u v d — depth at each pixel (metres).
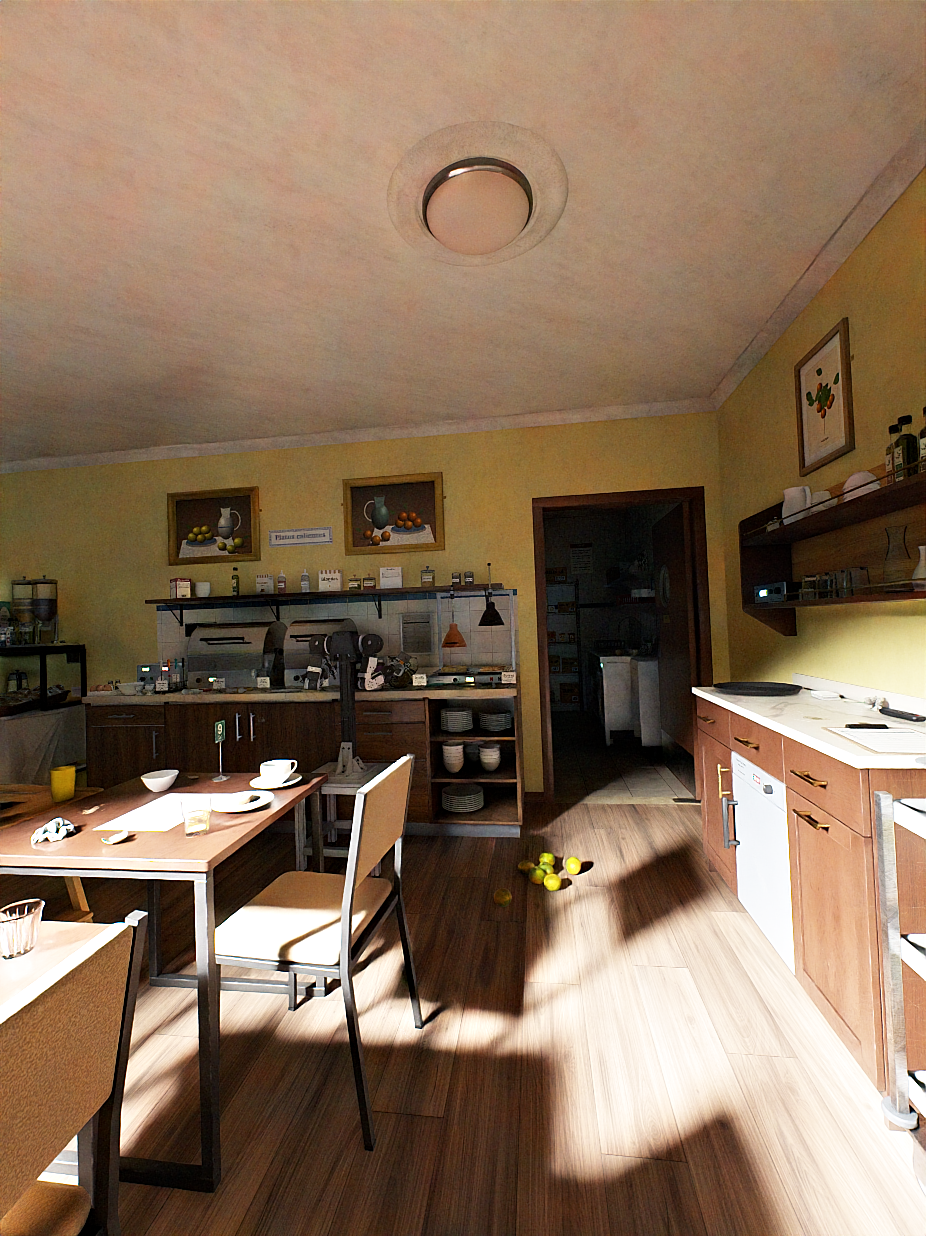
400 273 2.180
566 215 1.901
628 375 3.172
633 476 3.642
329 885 1.657
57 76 1.368
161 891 2.616
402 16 1.262
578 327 2.632
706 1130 1.300
